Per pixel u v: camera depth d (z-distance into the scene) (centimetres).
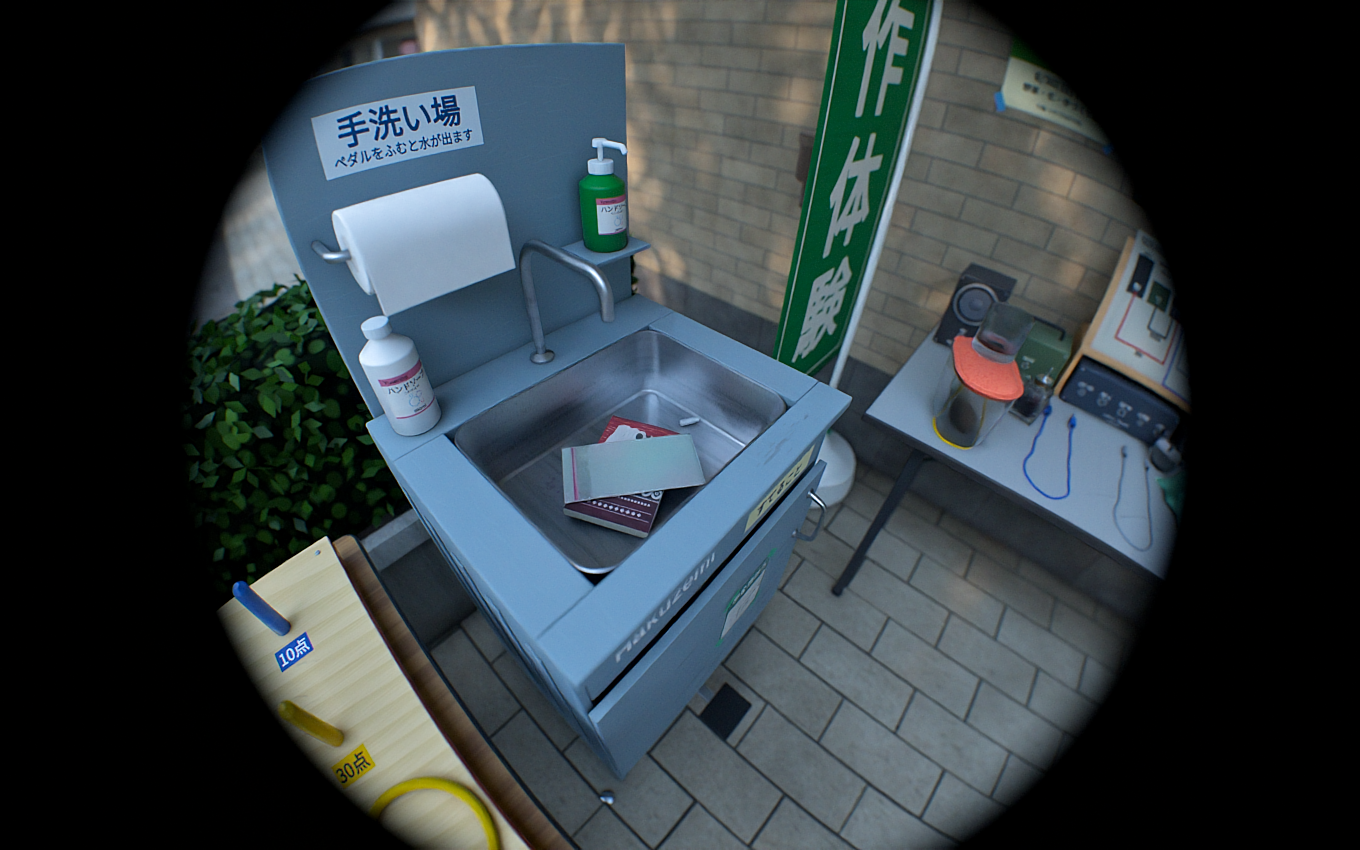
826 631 124.2
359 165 44.2
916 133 107.1
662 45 140.5
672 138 158.2
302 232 43.0
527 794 41.2
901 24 66.6
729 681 113.4
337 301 49.5
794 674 115.2
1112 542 66.4
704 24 127.4
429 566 102.0
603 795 91.6
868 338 146.8
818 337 108.0
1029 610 128.5
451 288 49.1
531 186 62.3
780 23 113.5
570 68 57.2
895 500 100.2
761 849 85.2
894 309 135.9
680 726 104.8
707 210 164.5
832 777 96.6
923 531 151.0
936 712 107.3
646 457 68.9
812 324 100.4
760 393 70.4
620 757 67.7
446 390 65.3
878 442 164.2
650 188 177.4
